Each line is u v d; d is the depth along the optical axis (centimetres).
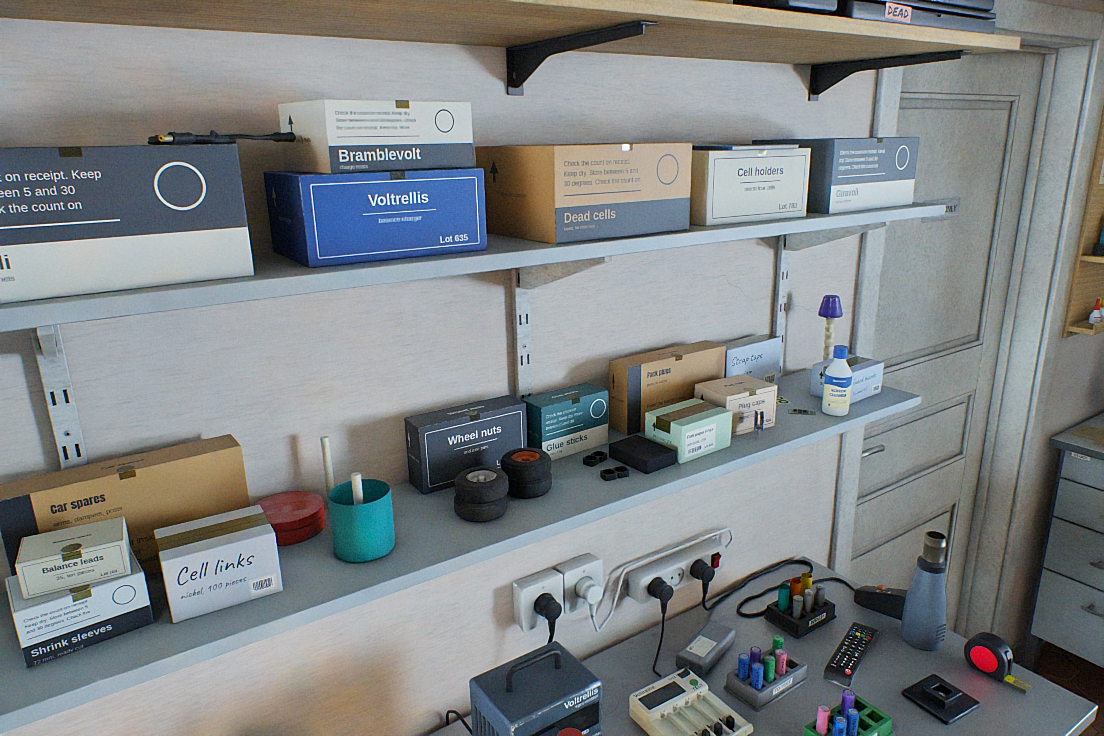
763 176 109.2
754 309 148.0
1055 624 250.7
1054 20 183.4
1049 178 212.8
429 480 106.1
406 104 79.3
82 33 78.6
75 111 79.8
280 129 91.6
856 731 118.0
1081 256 222.4
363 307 102.7
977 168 202.6
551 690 103.9
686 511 150.4
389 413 108.5
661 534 147.7
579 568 132.2
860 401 140.2
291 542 93.5
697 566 148.1
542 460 104.0
